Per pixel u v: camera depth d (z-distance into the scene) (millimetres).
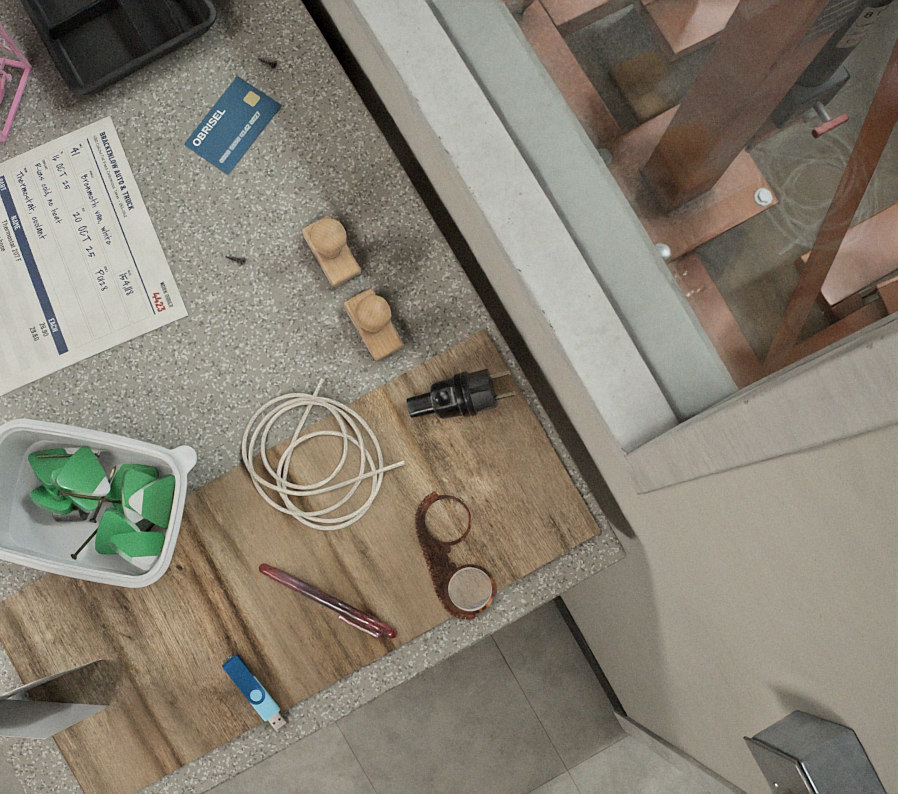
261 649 1081
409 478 1088
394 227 1100
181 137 1104
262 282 1098
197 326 1096
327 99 1106
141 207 1100
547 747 2023
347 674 1080
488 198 965
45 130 1104
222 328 1096
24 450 1085
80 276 1097
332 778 2021
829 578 658
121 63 1104
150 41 1105
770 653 867
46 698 1078
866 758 756
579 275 963
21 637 1081
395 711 2026
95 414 1093
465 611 1080
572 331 961
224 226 1100
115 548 1037
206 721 1078
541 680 2028
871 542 570
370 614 1082
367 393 1094
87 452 1065
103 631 1081
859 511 565
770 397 584
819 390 521
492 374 1063
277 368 1095
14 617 1081
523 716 2026
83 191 1100
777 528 702
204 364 1095
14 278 1097
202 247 1099
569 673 2029
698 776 1474
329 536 1085
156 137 1104
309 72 1107
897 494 512
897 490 510
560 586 1087
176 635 1081
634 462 937
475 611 1080
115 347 1095
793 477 630
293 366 1095
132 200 1100
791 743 799
